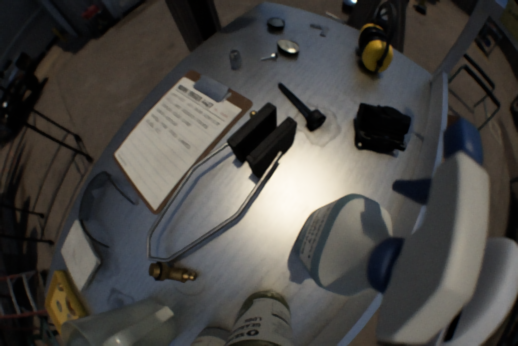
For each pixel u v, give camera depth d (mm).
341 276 113
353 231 122
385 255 73
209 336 233
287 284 280
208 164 360
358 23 729
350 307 229
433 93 318
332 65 394
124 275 317
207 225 327
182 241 324
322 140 342
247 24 486
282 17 480
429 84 346
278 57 420
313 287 272
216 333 244
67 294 284
